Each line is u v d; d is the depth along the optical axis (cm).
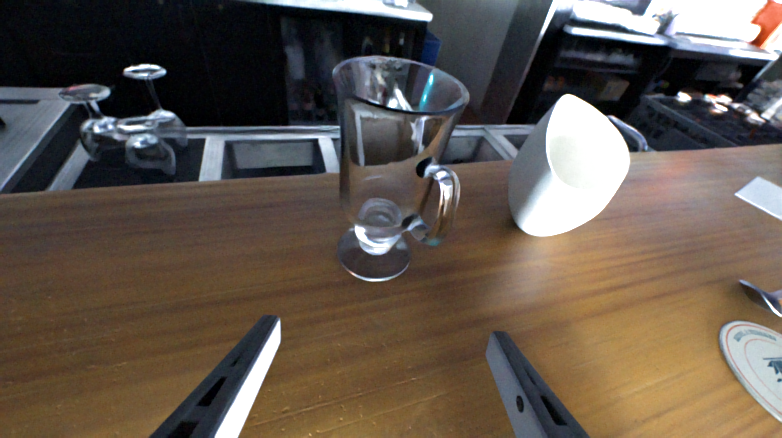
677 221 39.3
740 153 59.4
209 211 28.4
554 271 29.9
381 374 20.7
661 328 27.1
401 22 182.1
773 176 54.2
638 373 23.7
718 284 32.2
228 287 23.4
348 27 175.7
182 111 180.4
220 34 160.5
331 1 163.9
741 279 33.4
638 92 286.2
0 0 129.9
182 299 22.2
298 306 23.2
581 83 302.2
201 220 27.5
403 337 22.8
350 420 18.6
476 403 20.4
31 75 149.5
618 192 42.1
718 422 22.0
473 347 23.1
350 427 18.4
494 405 20.5
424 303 25.1
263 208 29.7
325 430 18.1
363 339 22.2
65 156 72.7
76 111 78.5
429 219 32.3
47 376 17.8
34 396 17.0
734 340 27.0
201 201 29.1
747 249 37.5
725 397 23.4
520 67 251.4
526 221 29.5
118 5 141.7
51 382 17.6
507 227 33.3
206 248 25.5
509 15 256.8
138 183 71.0
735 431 21.7
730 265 34.8
